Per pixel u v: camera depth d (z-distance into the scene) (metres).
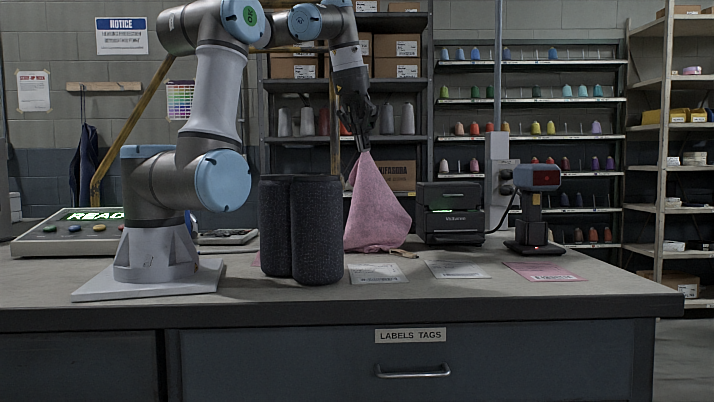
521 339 0.672
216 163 0.638
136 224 0.715
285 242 0.768
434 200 1.053
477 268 0.821
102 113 3.383
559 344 0.675
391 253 0.954
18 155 3.391
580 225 3.567
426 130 3.467
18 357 0.652
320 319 0.648
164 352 0.707
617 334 0.676
